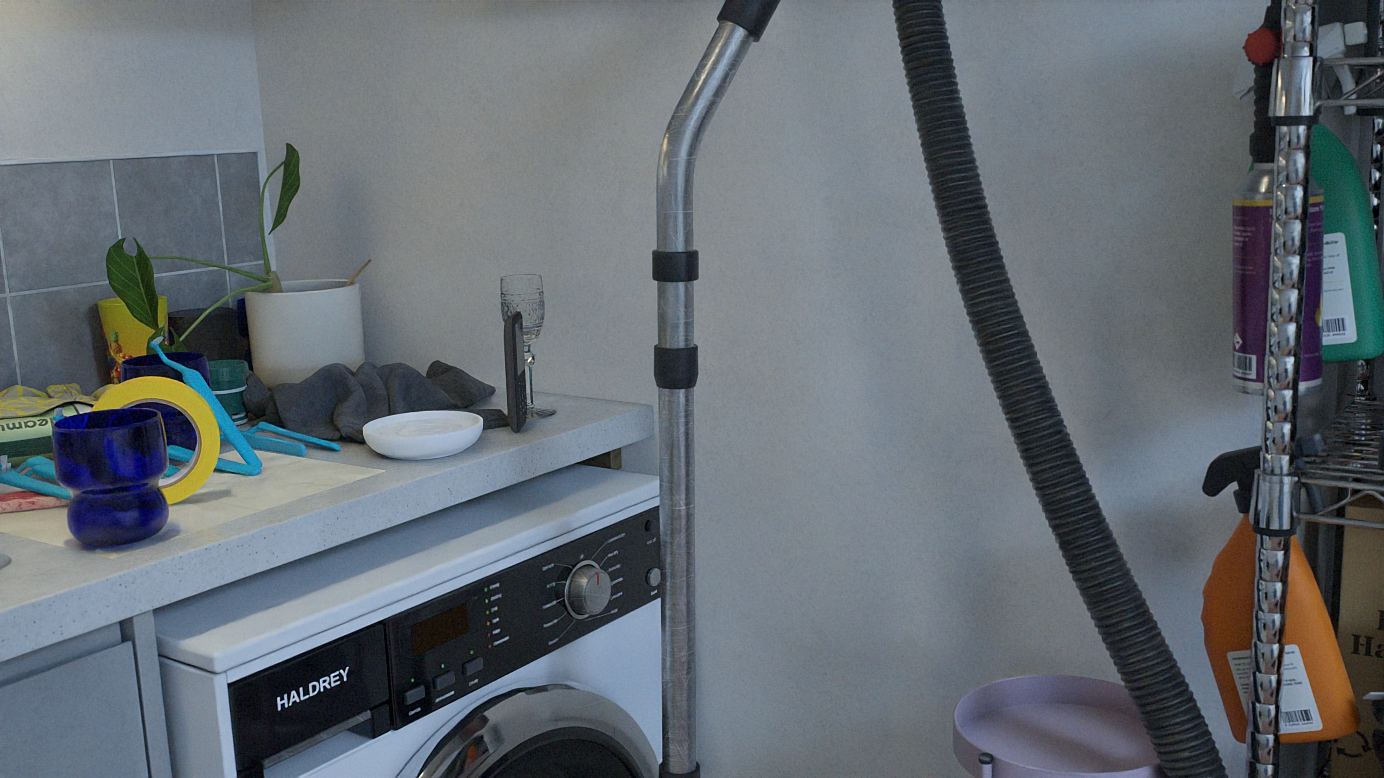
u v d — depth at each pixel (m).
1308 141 0.999
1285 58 0.989
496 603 1.328
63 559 1.085
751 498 1.531
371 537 1.356
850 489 1.454
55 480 1.293
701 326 1.528
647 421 1.580
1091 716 1.262
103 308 1.662
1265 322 1.054
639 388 1.595
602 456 1.619
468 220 1.705
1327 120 1.239
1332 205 1.074
